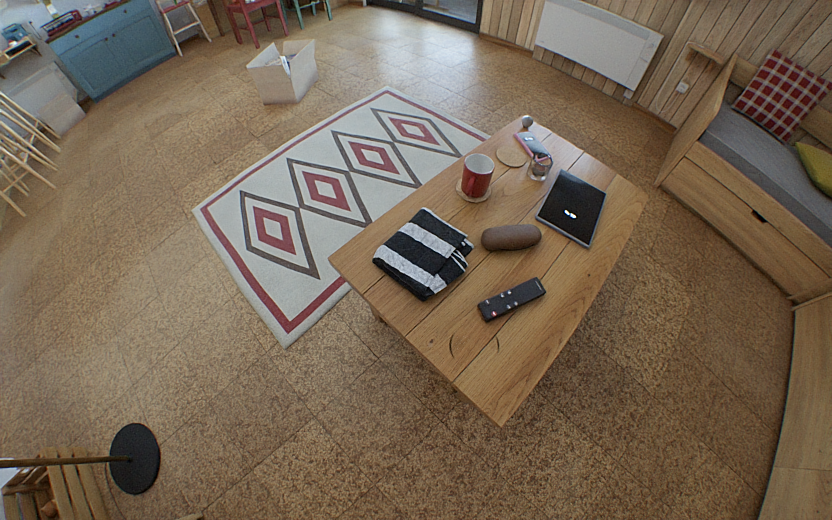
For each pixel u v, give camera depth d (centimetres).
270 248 122.3
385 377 96.8
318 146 154.7
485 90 184.3
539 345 59.7
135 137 180.6
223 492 75.7
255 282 114.4
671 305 105.4
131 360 96.9
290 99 177.2
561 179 82.3
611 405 88.0
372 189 137.2
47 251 127.5
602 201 78.2
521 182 82.9
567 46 180.9
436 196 80.3
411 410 91.3
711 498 65.9
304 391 94.3
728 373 88.0
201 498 73.9
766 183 90.7
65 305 108.8
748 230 106.5
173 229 130.5
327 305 109.3
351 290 112.9
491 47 226.2
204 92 204.7
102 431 81.3
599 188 82.3
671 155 136.8
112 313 107.3
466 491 77.9
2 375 87.3
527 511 73.3
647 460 76.8
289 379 96.2
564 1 157.7
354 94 182.8
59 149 189.1
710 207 118.9
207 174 149.6
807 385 70.1
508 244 68.4
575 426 85.7
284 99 177.6
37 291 112.9
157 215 136.1
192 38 292.3
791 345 89.8
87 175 162.8
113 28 198.2
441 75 195.0
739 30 97.0
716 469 70.7
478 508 75.0
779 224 91.4
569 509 72.2
